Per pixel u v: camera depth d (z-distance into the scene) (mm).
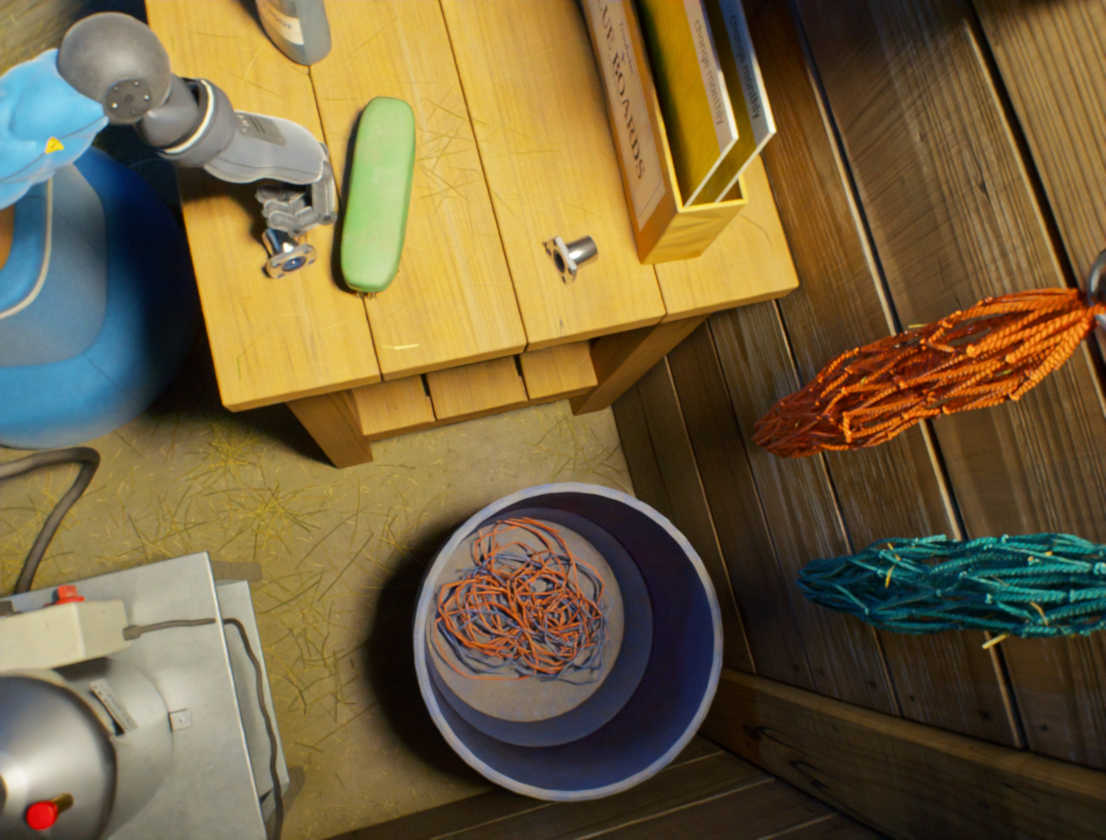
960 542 662
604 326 846
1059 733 653
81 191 1360
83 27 528
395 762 1561
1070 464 586
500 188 854
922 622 717
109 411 1488
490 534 1593
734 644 1336
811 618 1045
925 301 701
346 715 1563
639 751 1186
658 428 1455
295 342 801
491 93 870
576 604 1561
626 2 771
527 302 838
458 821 1418
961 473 706
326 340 805
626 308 851
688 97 708
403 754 1565
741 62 671
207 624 1136
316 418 1127
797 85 809
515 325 833
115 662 1097
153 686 1114
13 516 1541
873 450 825
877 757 915
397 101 802
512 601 1575
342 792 1541
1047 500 616
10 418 1405
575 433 1708
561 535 1658
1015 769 686
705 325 1156
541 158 865
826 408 711
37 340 1307
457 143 856
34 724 858
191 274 1580
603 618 1589
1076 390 566
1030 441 620
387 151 790
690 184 735
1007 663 700
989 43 564
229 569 1316
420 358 815
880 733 897
